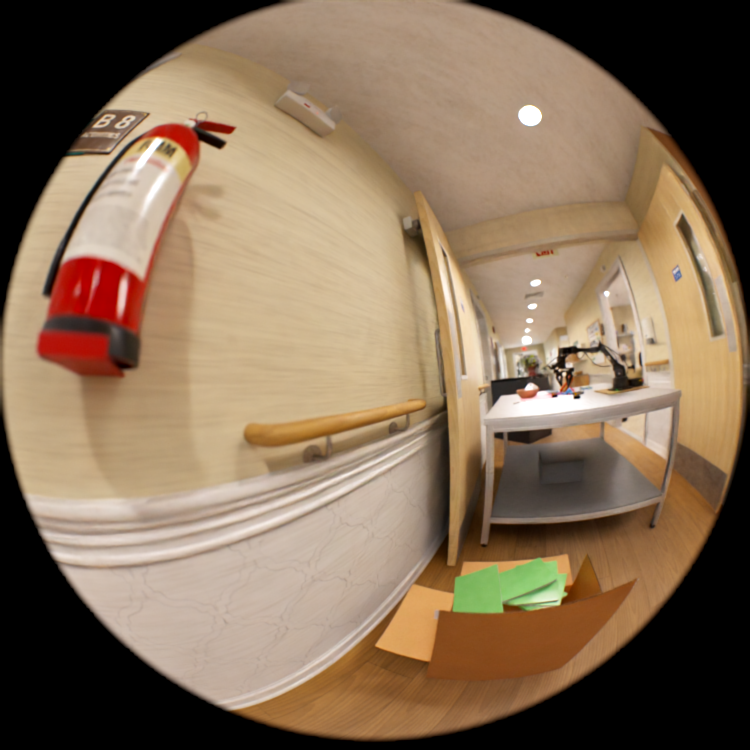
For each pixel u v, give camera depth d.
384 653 0.345
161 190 0.134
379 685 0.183
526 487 1.140
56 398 0.081
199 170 0.272
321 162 0.614
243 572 0.273
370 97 0.624
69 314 0.062
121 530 0.122
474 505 1.322
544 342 8.977
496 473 1.955
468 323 1.678
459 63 0.326
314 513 0.455
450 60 0.318
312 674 0.210
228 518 0.290
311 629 0.321
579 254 1.982
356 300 0.700
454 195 1.452
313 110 0.481
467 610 0.400
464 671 0.168
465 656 0.192
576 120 0.388
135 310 0.149
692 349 0.421
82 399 0.128
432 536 0.986
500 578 0.494
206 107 0.207
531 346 9.747
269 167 0.432
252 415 0.386
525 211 1.500
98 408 0.152
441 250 1.124
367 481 0.615
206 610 0.167
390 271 0.921
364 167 0.879
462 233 1.880
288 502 0.396
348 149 0.779
